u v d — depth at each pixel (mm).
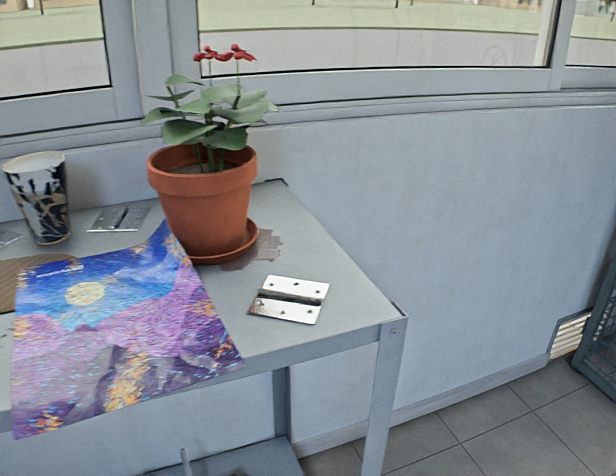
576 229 1311
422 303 1186
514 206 1154
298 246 640
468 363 1406
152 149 755
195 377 426
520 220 1189
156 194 793
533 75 1026
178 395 1022
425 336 1256
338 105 874
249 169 563
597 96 1127
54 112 696
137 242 642
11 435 901
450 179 1030
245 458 1131
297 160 866
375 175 948
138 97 738
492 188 1094
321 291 546
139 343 461
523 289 1339
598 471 1220
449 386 1426
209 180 529
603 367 1595
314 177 897
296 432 1242
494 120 1000
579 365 1533
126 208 722
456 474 1238
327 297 540
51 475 992
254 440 1193
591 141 1161
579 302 1517
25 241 638
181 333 477
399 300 1147
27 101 672
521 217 1185
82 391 401
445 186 1033
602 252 1432
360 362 1202
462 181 1046
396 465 1269
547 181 1162
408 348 1251
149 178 559
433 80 933
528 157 1094
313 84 843
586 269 1437
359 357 1191
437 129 953
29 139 693
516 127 1035
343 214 963
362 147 906
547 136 1087
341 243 996
